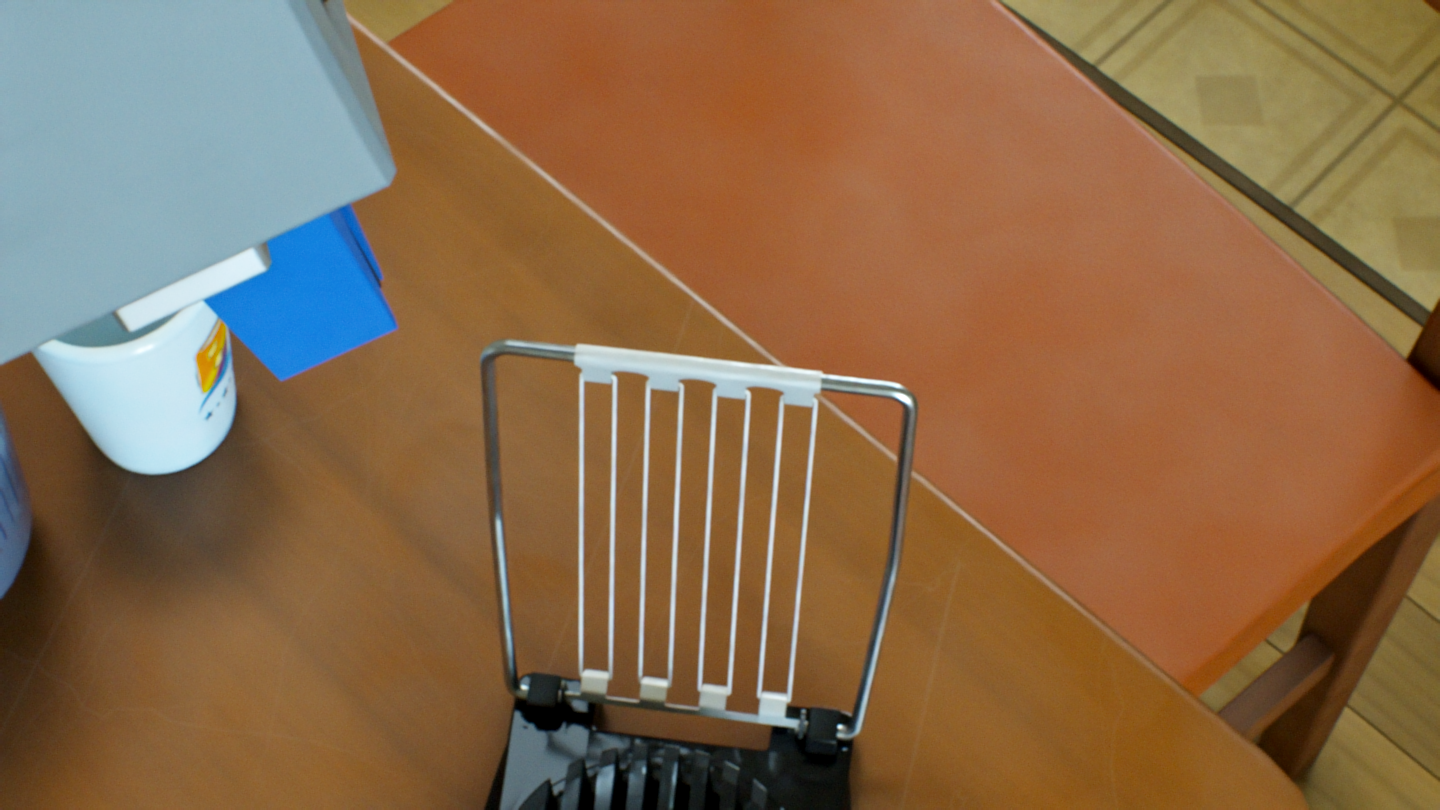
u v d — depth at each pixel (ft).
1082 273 2.947
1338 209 4.717
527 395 1.832
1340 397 2.859
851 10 3.153
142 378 1.655
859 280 2.942
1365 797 4.100
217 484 1.795
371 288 1.140
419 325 1.864
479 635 1.733
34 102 0.812
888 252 2.962
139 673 1.718
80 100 0.817
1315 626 3.571
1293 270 2.949
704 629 1.735
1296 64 4.899
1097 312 2.919
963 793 1.672
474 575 1.757
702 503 1.786
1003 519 2.779
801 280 2.942
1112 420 2.844
